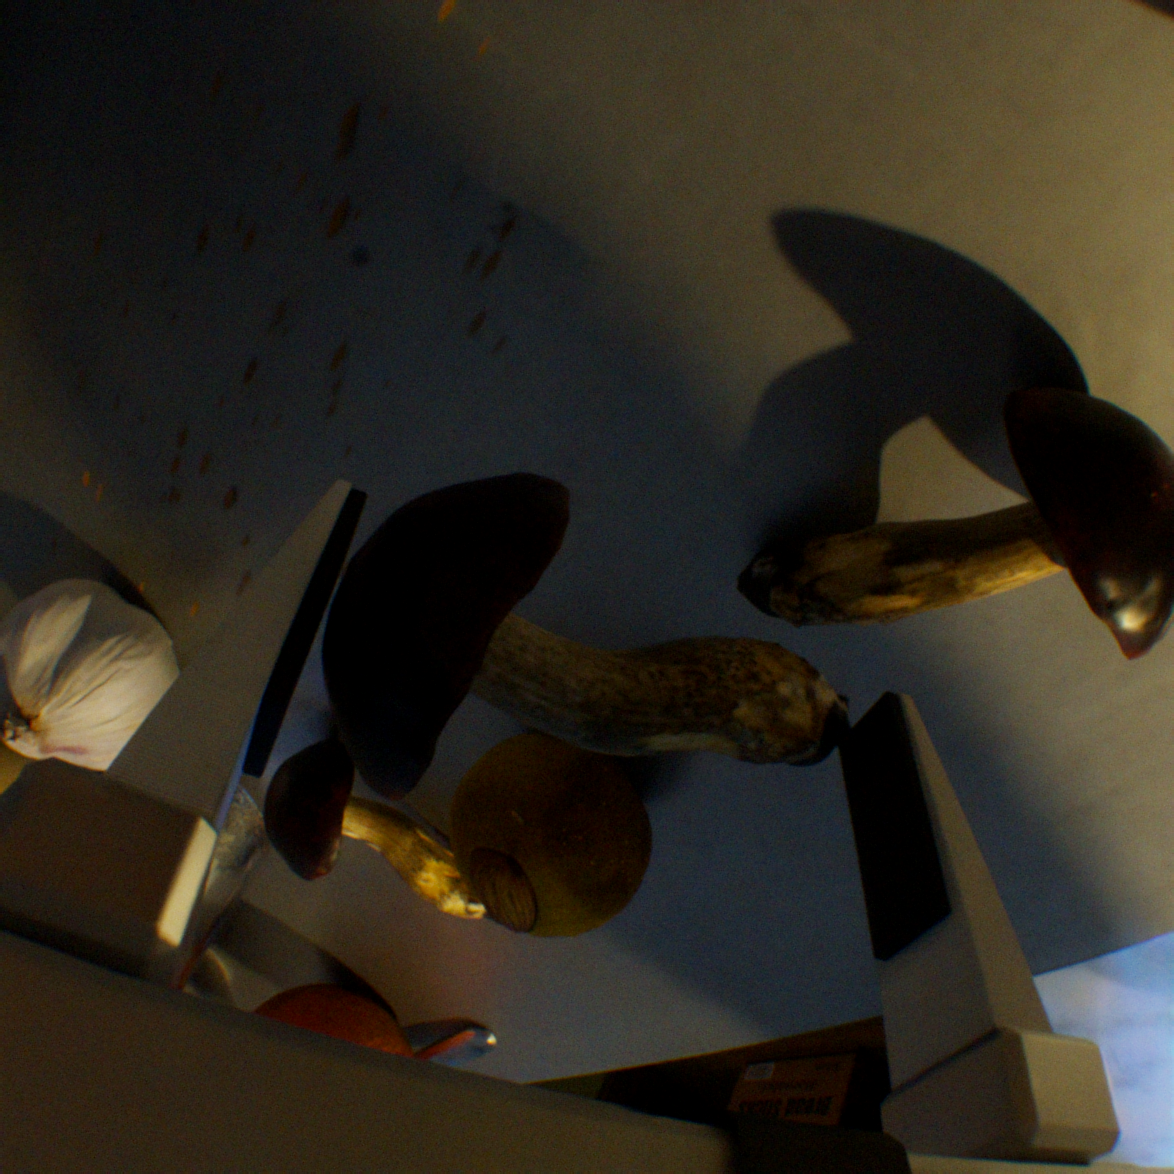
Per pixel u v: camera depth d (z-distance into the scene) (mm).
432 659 79
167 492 201
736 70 106
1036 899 167
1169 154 90
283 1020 303
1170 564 89
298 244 147
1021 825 158
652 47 108
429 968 296
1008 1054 76
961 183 103
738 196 115
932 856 96
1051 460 91
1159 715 133
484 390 150
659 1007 250
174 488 198
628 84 112
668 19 105
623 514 154
